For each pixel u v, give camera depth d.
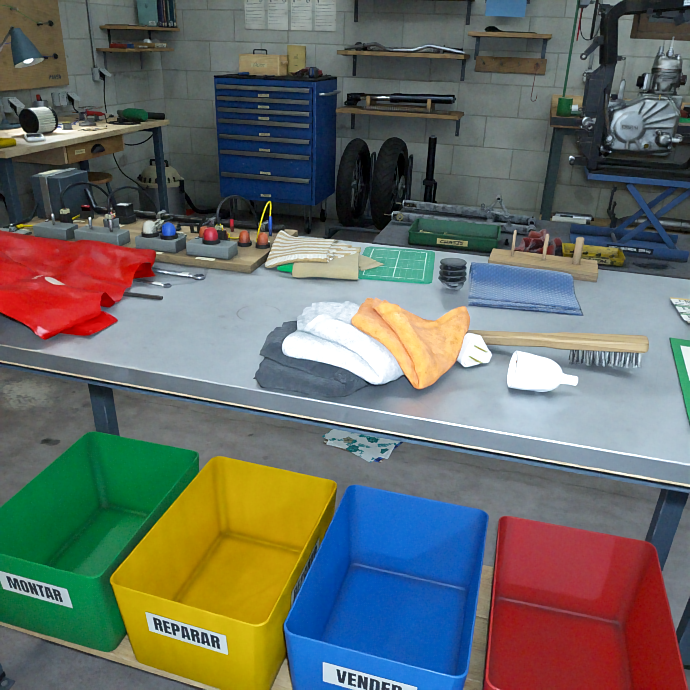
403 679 0.945
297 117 4.013
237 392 0.717
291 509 1.374
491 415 0.673
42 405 2.276
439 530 1.289
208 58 4.510
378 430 0.686
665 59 2.052
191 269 1.066
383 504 1.303
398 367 0.709
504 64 3.985
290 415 0.712
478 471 2.000
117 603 1.079
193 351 0.789
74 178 1.273
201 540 1.360
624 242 2.283
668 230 3.977
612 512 1.837
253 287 0.997
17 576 1.114
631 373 0.769
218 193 4.934
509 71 3.994
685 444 0.632
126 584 1.104
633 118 2.078
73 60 3.744
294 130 4.054
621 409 0.691
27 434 2.108
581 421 0.666
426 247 2.285
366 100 4.083
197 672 1.098
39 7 3.395
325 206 4.634
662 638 1.029
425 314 0.918
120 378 0.757
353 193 4.635
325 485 1.324
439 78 4.146
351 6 4.108
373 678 0.963
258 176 4.225
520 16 3.758
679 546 1.715
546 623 1.251
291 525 1.391
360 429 0.751
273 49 4.360
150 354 0.778
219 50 4.465
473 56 4.034
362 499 1.313
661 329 0.894
